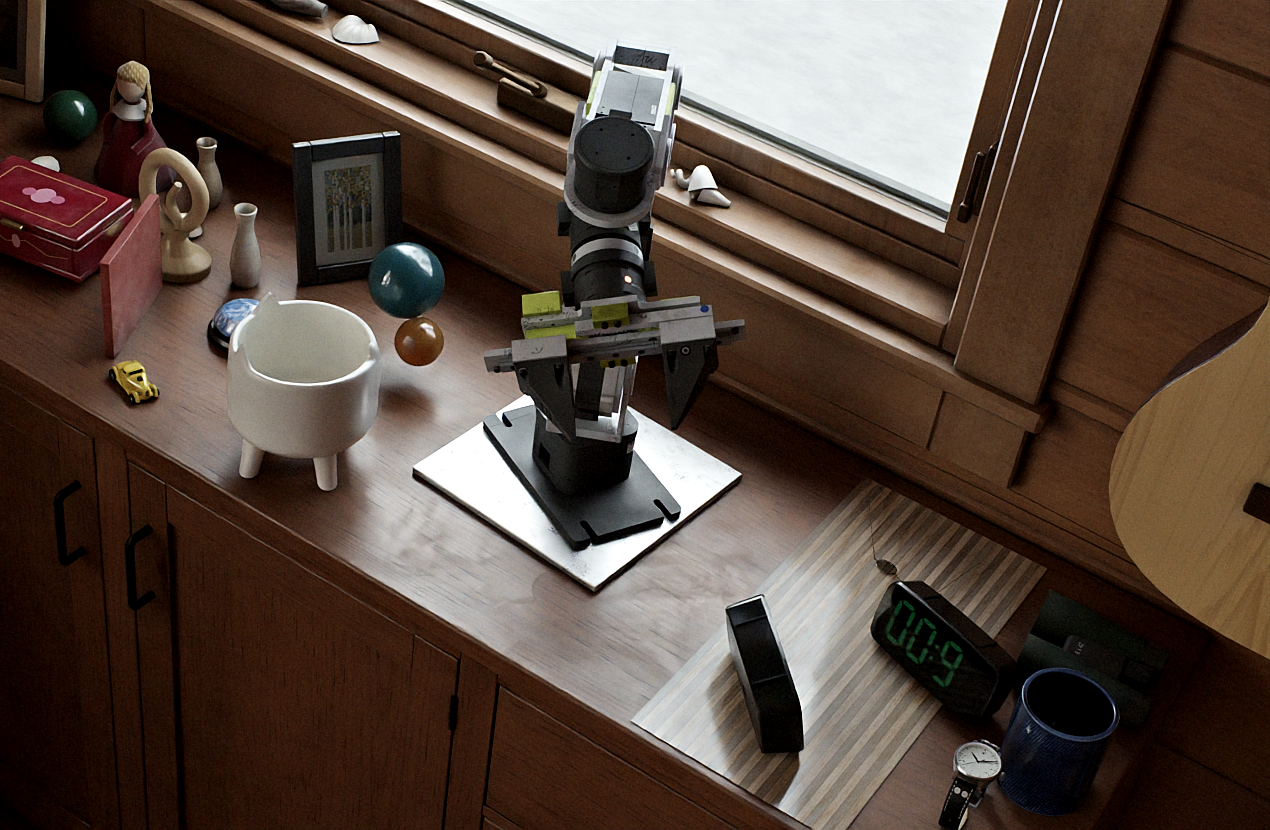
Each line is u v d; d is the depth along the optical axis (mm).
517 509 1915
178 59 2373
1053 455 1918
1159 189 1712
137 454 1959
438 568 1848
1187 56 1637
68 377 2009
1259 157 1643
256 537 1942
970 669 1745
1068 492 1930
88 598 2200
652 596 1852
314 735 2074
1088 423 1876
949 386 1907
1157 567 1698
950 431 1954
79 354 2041
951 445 1961
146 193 2124
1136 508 1684
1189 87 1649
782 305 1980
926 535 1968
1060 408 1888
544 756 1834
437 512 1911
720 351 2110
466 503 1916
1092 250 1780
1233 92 1629
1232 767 1978
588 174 1447
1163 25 1617
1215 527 1648
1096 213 1737
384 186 2170
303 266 2168
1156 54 1642
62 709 2391
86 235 2104
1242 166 1656
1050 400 1893
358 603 1891
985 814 1685
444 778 1953
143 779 2338
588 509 1912
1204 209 1696
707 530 1937
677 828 1768
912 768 1718
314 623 1968
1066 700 1712
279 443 1860
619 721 1721
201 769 2257
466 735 1893
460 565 1855
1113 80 1665
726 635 1820
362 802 2083
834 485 2016
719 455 2033
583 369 1830
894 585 1802
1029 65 1728
